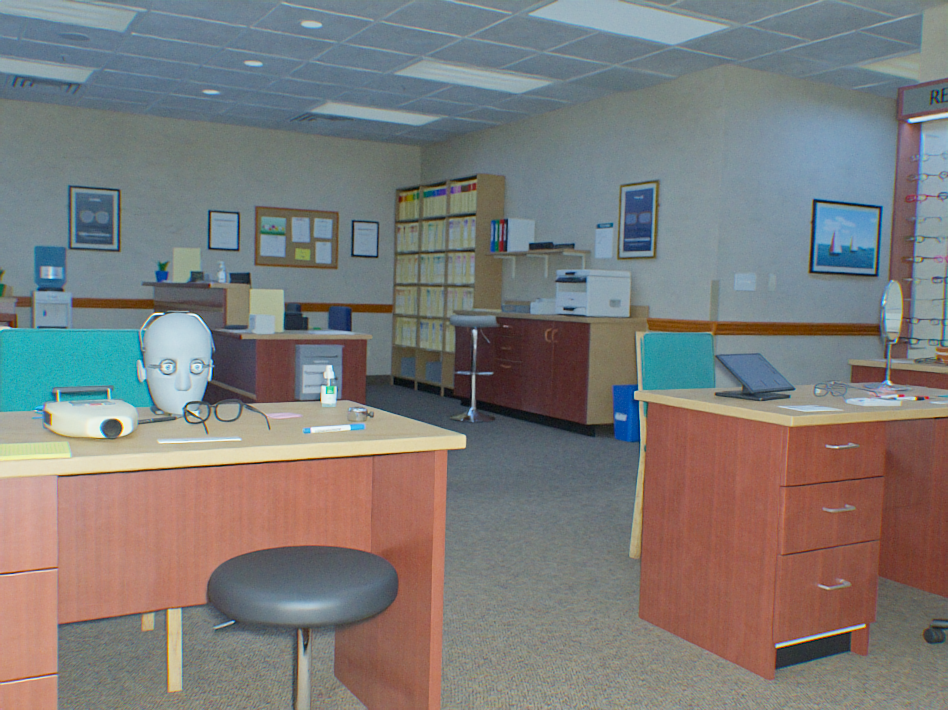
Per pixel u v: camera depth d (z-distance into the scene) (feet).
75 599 6.519
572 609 10.327
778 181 22.436
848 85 22.949
